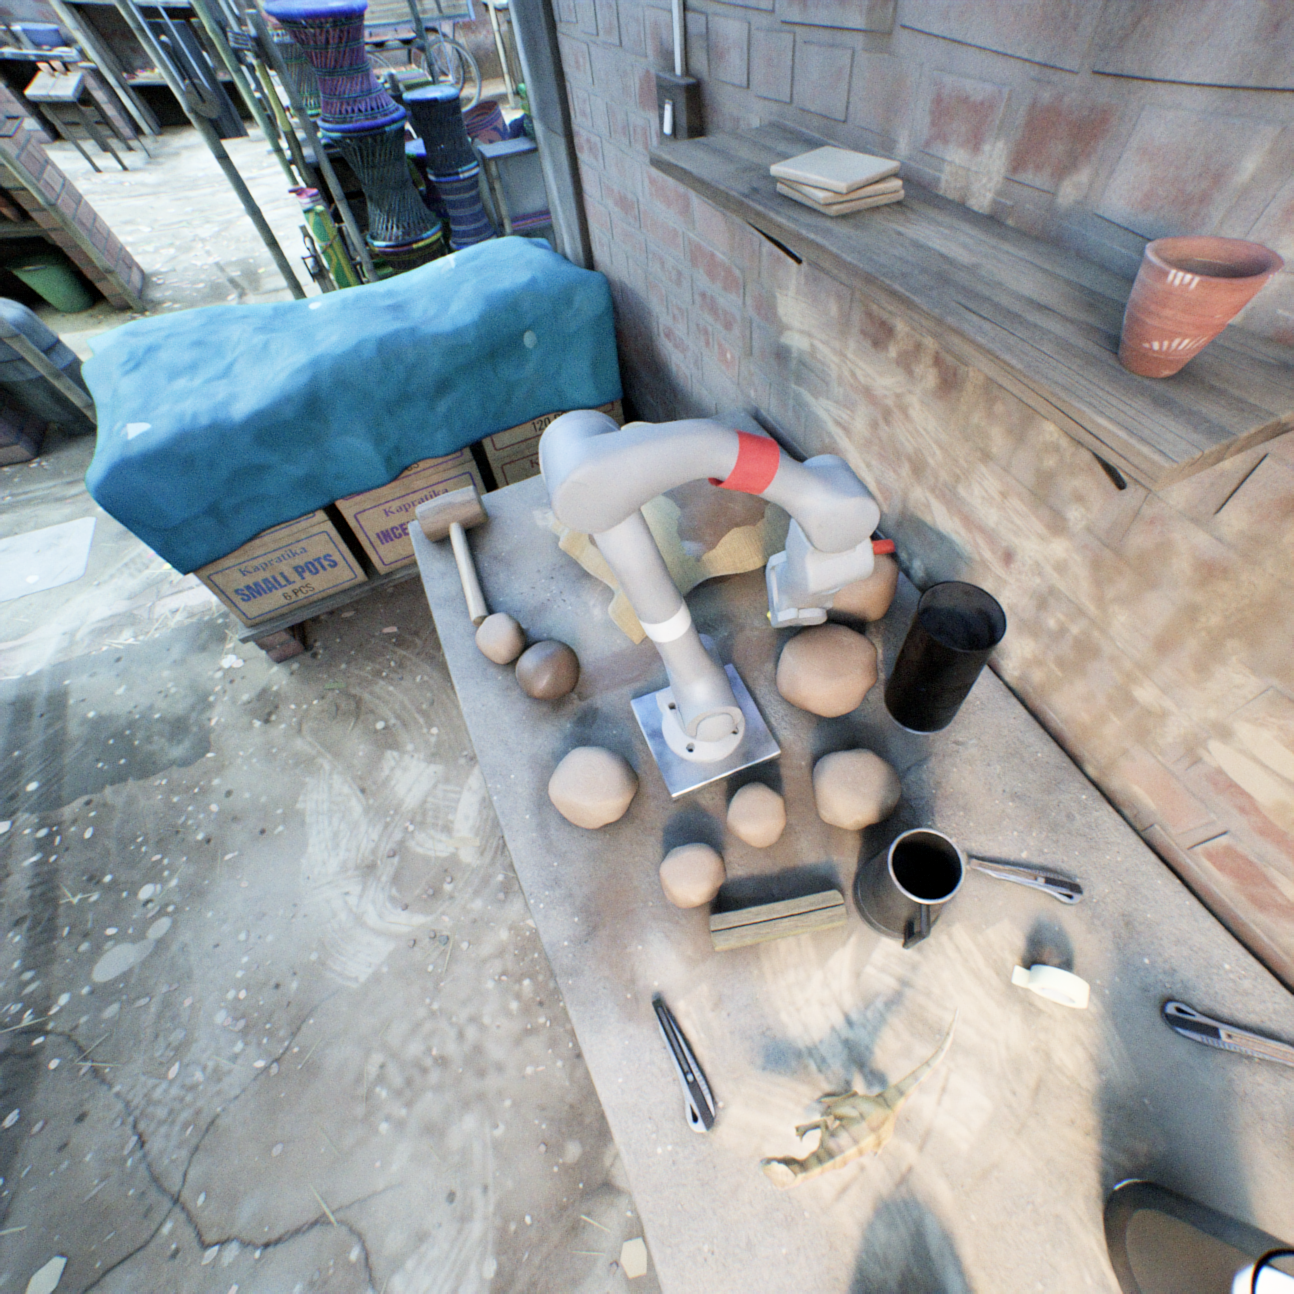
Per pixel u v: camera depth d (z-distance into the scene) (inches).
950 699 29.45
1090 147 19.65
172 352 58.72
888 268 20.96
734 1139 22.36
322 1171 45.25
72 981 54.34
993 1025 24.09
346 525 72.58
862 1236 20.57
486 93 266.74
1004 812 29.55
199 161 220.34
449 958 54.24
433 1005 51.86
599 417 17.97
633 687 35.10
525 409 66.74
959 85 22.75
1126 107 18.50
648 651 36.48
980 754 31.48
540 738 33.46
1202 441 14.63
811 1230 20.71
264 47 84.25
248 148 229.34
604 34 46.55
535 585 39.99
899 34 24.30
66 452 107.31
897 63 24.82
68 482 101.56
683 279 52.32
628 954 26.73
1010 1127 22.08
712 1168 21.86
